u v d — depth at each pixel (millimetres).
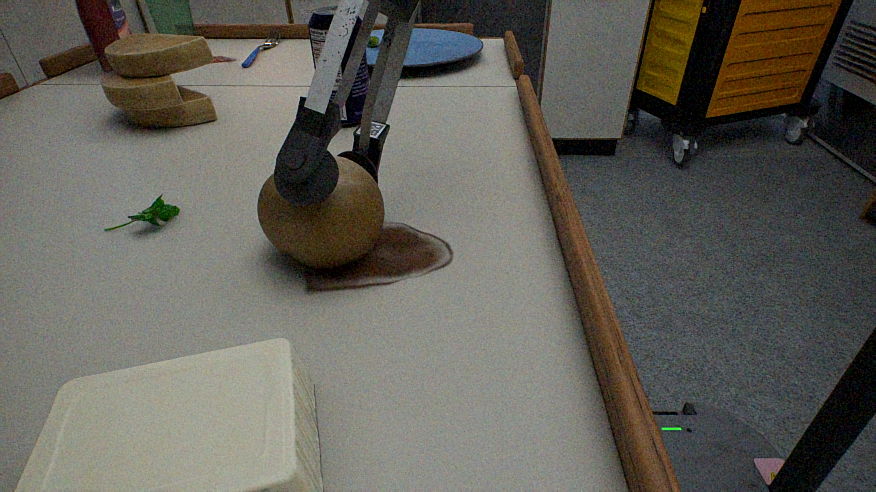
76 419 208
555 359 283
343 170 339
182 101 557
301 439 207
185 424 205
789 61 2092
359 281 343
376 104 389
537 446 238
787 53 2058
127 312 320
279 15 1925
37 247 382
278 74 766
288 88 707
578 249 328
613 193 1976
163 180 473
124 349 293
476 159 505
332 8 538
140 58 542
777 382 1197
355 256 339
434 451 236
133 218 387
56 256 372
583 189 2006
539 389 266
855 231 1731
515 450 236
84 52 817
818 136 2328
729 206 1881
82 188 461
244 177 477
